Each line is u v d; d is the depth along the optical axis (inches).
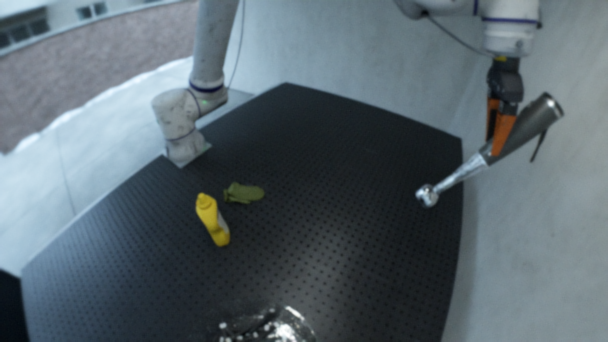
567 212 10.27
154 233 23.76
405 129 43.48
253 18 97.21
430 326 16.42
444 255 22.39
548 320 7.89
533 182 16.43
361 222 26.49
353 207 28.27
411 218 26.78
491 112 13.86
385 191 30.39
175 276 20.01
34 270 15.76
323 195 29.76
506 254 16.92
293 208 28.03
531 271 12.03
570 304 6.85
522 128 11.65
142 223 24.65
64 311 13.68
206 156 35.56
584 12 9.43
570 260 8.39
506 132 11.85
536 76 19.20
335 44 85.86
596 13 7.98
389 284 20.35
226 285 20.02
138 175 31.52
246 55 115.70
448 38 59.64
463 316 18.83
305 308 18.71
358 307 18.69
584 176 9.29
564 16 12.61
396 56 75.20
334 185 31.17
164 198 28.22
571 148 11.38
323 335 16.68
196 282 19.86
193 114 31.83
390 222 26.41
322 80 101.06
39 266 16.41
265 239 24.52
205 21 21.30
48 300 13.80
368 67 84.73
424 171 33.73
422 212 27.46
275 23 93.36
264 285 20.37
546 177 14.33
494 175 27.22
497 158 13.96
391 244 24.03
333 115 46.42
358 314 18.14
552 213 12.07
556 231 10.88
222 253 22.79
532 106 10.91
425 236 24.61
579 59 10.78
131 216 25.27
